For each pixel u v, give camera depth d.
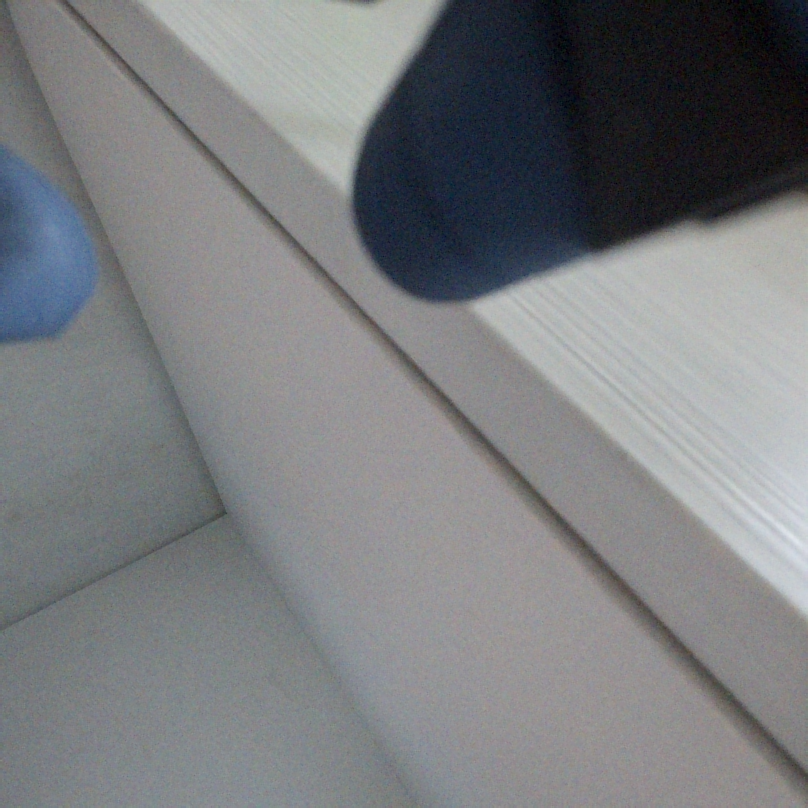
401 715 0.246
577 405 0.055
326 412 0.113
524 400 0.059
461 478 0.077
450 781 0.224
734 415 0.062
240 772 0.412
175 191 0.123
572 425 0.055
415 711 0.210
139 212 0.165
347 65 0.103
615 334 0.066
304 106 0.085
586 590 0.065
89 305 0.264
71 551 0.411
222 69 0.084
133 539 0.459
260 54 0.093
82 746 0.398
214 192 0.102
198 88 0.089
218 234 0.113
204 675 0.447
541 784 0.120
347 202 0.070
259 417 0.173
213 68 0.084
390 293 0.071
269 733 0.434
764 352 0.075
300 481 0.170
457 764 0.192
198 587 0.491
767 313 0.084
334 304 0.084
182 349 0.236
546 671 0.087
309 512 0.184
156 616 0.466
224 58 0.087
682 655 0.060
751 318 0.081
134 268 0.230
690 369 0.066
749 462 0.057
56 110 0.187
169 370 0.320
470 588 0.096
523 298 0.066
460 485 0.079
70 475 0.346
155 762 0.403
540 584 0.074
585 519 0.061
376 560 0.141
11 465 0.308
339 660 0.354
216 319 0.154
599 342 0.064
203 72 0.084
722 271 0.090
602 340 0.064
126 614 0.461
